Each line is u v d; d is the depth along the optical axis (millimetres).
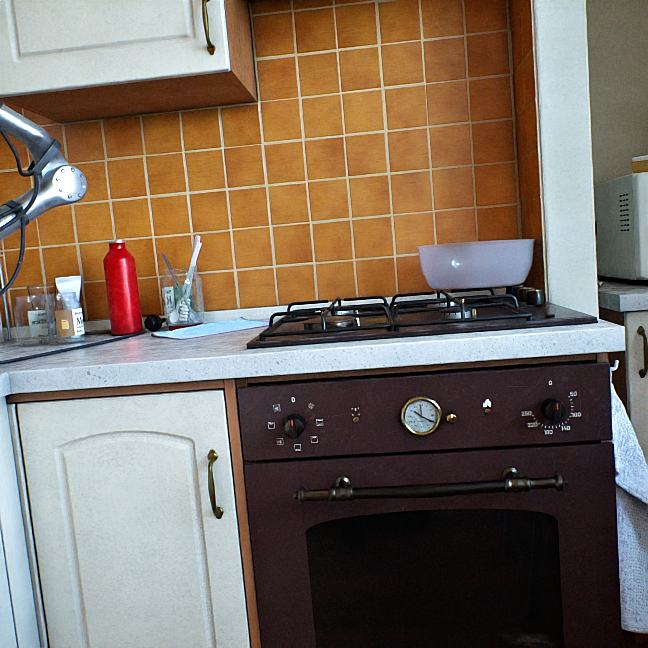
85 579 1132
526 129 1443
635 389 1503
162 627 1130
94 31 1294
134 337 1465
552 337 1000
